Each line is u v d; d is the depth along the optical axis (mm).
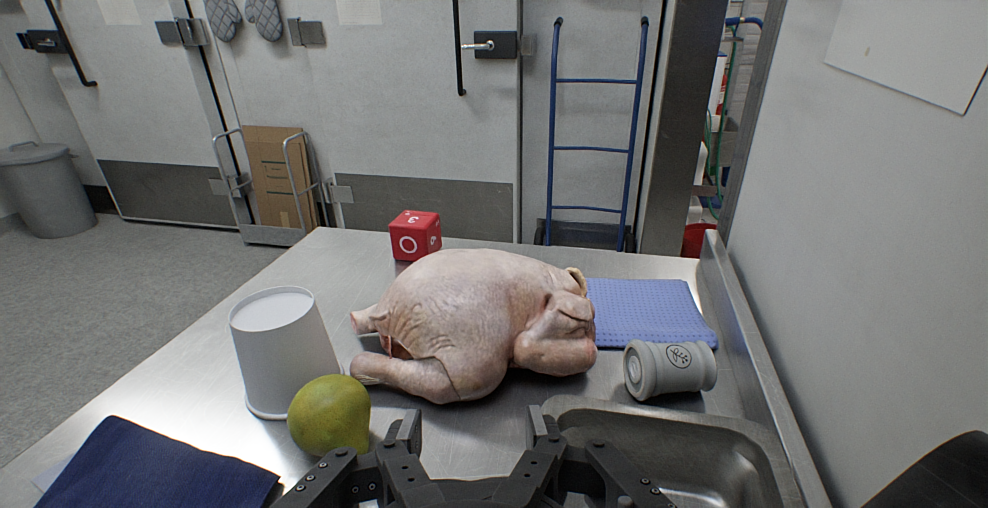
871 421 316
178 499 372
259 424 447
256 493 371
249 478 381
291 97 2479
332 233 811
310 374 449
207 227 2903
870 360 324
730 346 516
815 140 441
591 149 2111
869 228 340
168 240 2794
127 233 2885
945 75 278
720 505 367
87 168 3011
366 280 674
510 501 144
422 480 161
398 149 2394
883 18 348
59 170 2737
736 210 677
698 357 451
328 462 184
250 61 2430
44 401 1675
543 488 161
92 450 402
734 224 680
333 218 2784
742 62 3999
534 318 478
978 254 242
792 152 493
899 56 323
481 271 466
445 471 400
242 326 430
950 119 271
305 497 160
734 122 2989
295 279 679
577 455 197
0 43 2696
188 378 502
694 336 535
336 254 744
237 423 448
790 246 475
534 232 2566
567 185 2398
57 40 2440
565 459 194
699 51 1626
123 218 3087
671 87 1699
